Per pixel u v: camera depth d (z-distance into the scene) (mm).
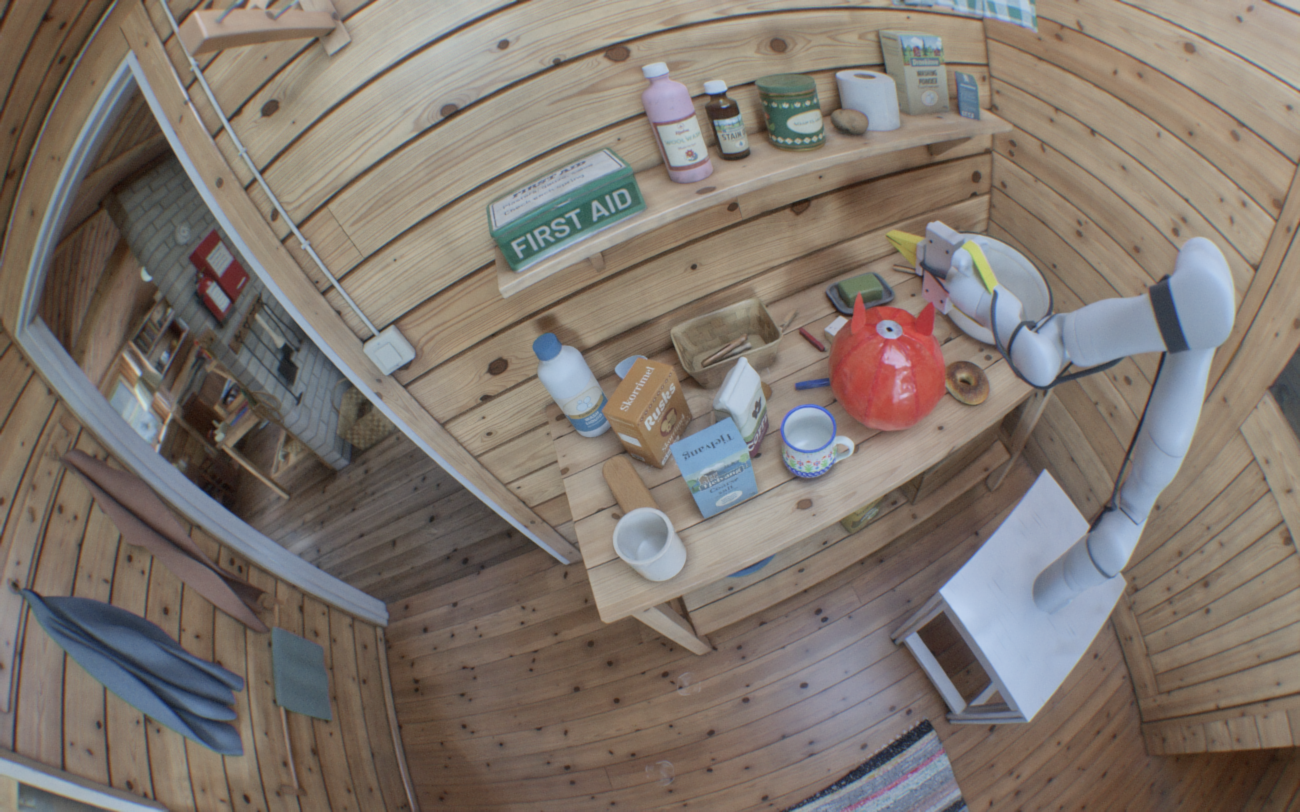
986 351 780
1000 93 628
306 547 2121
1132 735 431
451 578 1736
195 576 772
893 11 513
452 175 630
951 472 1091
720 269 929
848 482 748
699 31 543
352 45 387
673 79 608
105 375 1575
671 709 1236
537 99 580
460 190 655
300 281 634
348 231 624
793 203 859
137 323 2051
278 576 1218
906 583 1220
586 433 960
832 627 1233
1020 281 779
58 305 562
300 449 2313
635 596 755
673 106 546
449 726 1357
